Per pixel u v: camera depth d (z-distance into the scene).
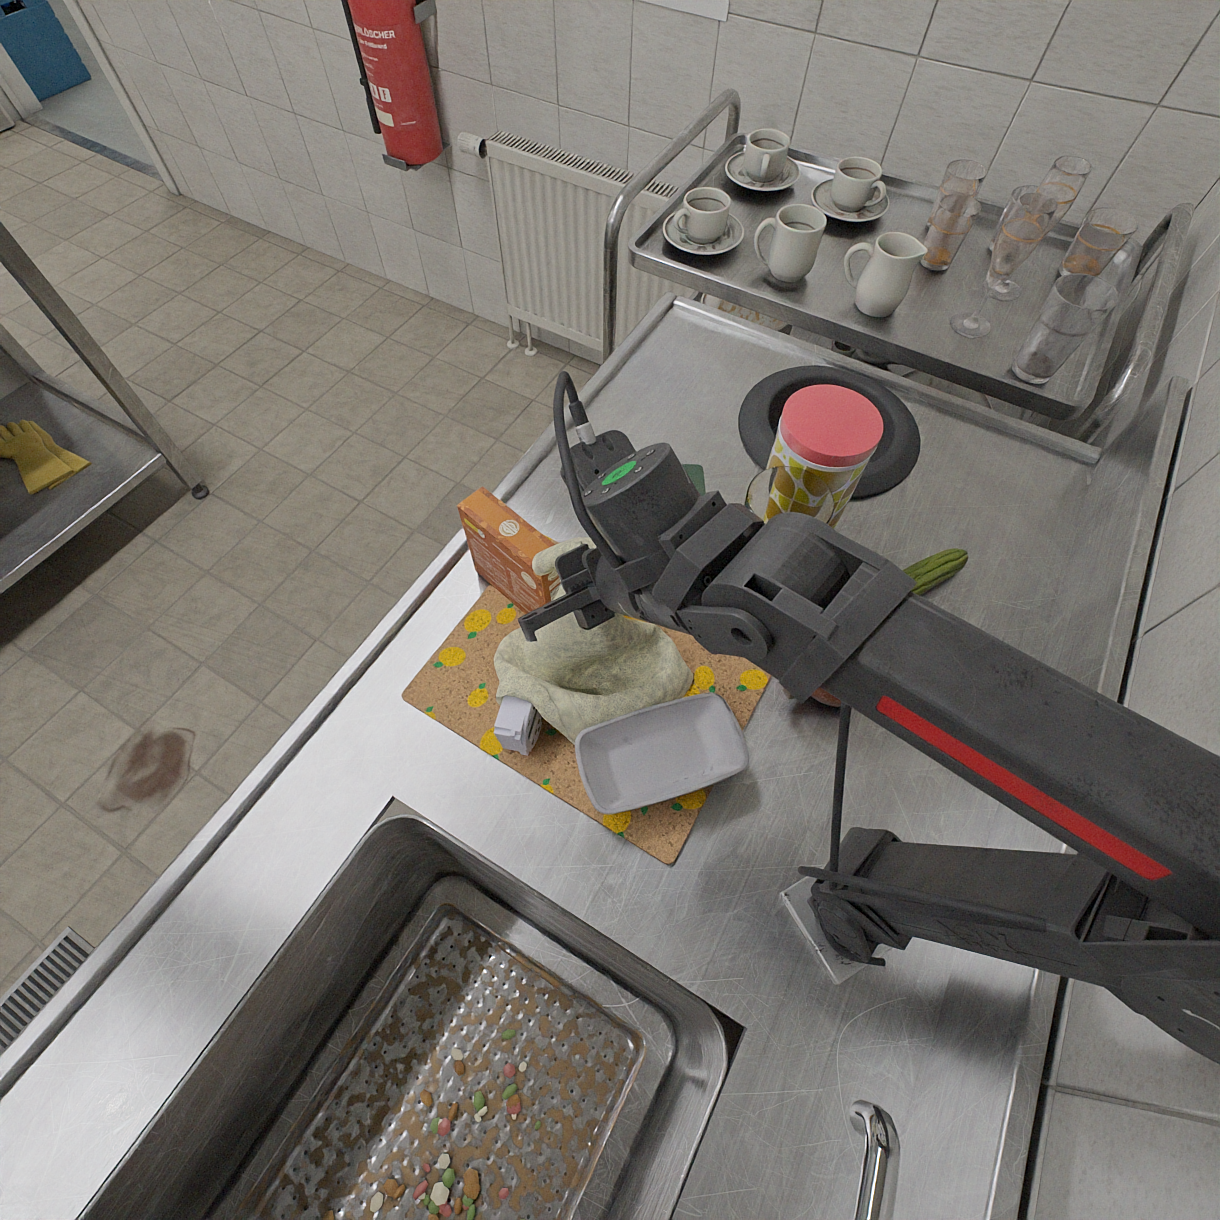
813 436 0.705
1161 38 1.117
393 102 1.760
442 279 2.412
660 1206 0.564
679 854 0.675
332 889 0.665
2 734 1.653
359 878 0.708
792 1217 0.537
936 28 1.238
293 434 2.162
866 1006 0.609
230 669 1.742
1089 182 1.287
